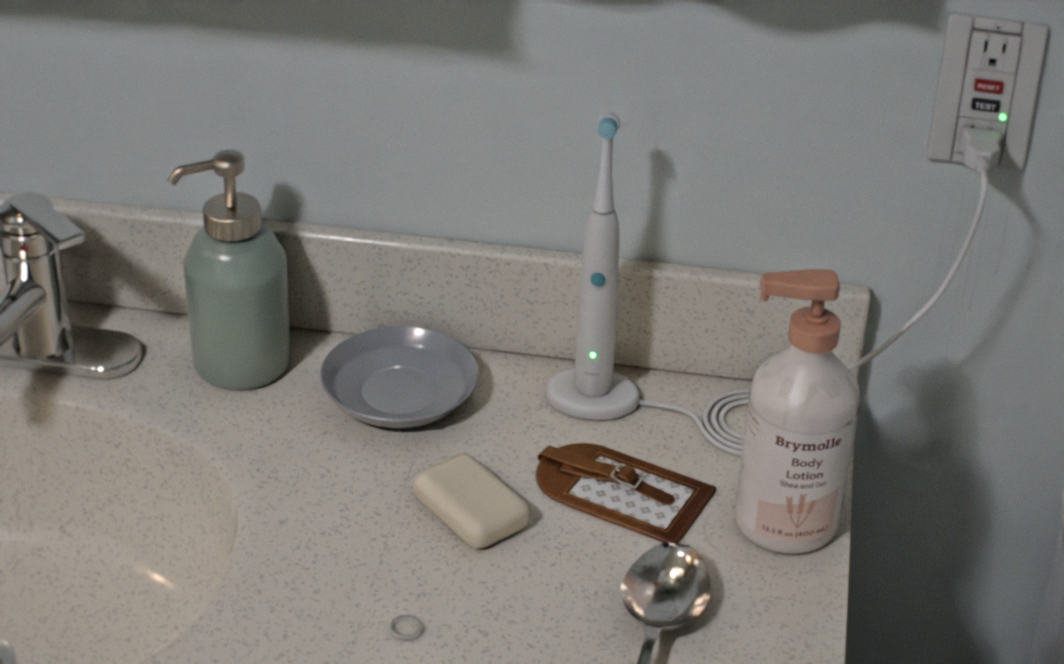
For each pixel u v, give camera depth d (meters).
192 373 1.429
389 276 1.437
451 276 1.428
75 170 1.447
